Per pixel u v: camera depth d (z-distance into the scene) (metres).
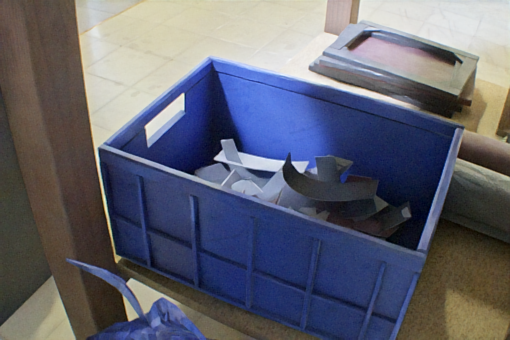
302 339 0.689
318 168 0.808
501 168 0.881
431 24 2.036
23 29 0.482
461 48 1.881
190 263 0.718
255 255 0.652
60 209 0.622
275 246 0.628
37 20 0.486
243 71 0.837
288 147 0.881
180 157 0.853
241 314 0.718
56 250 0.688
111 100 1.496
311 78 1.221
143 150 0.744
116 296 0.790
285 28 1.910
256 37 1.840
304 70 1.249
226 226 0.645
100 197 0.680
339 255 0.593
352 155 0.836
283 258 0.634
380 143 0.802
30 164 0.604
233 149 0.841
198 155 0.910
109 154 0.653
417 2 2.220
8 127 0.783
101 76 1.601
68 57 0.545
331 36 1.405
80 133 0.605
